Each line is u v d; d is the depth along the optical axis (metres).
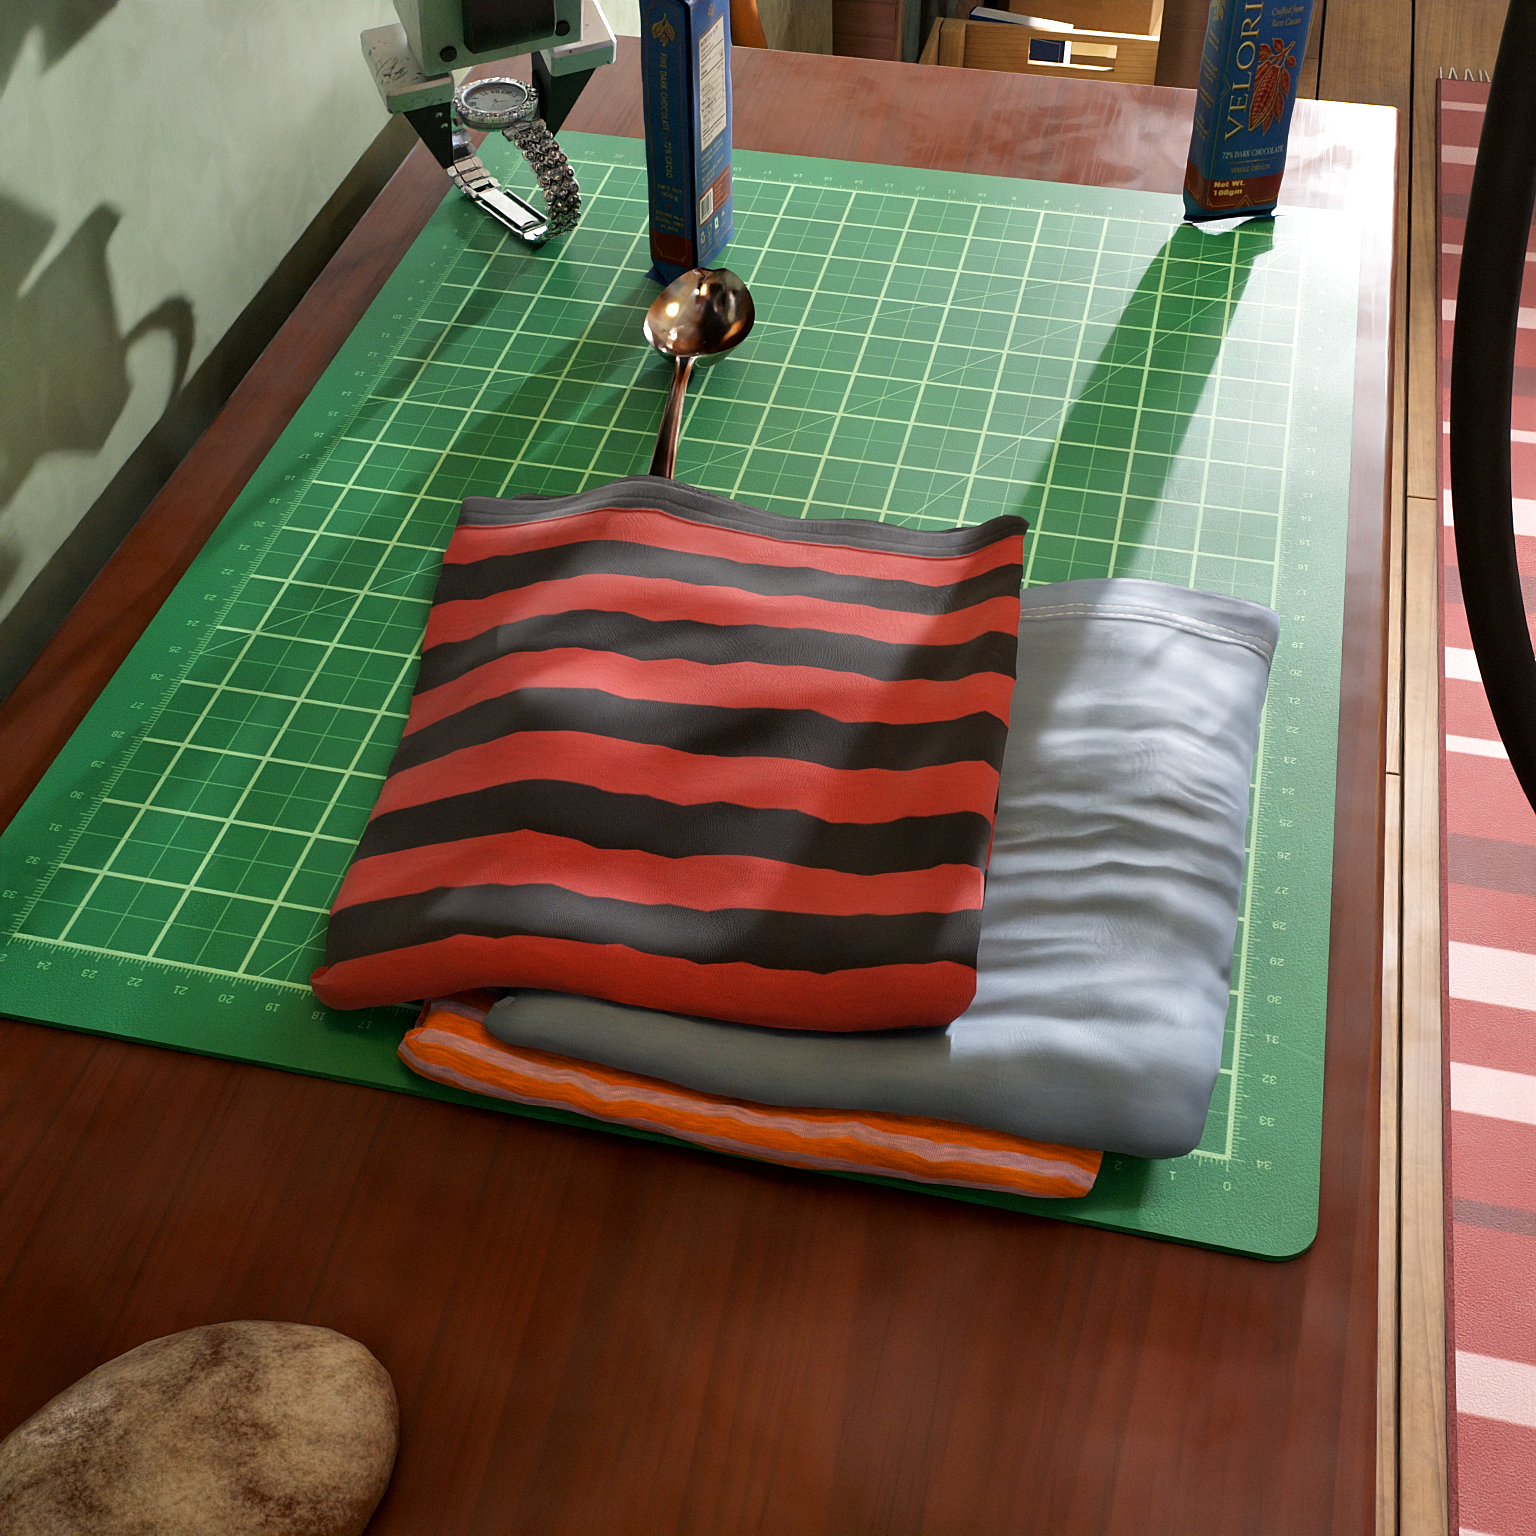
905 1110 0.455
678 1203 0.463
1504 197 0.238
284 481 0.660
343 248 0.770
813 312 0.731
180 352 0.712
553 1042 0.469
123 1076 0.491
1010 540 0.599
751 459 0.667
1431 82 2.786
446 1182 0.468
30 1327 0.443
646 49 0.684
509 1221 0.460
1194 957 0.482
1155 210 0.780
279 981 0.509
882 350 0.712
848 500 0.650
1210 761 0.532
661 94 0.692
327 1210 0.463
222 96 0.715
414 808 0.528
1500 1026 1.609
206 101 0.704
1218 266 0.750
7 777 0.566
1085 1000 0.467
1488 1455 1.352
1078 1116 0.447
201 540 0.642
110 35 0.638
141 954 0.515
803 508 0.647
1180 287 0.740
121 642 0.607
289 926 0.522
